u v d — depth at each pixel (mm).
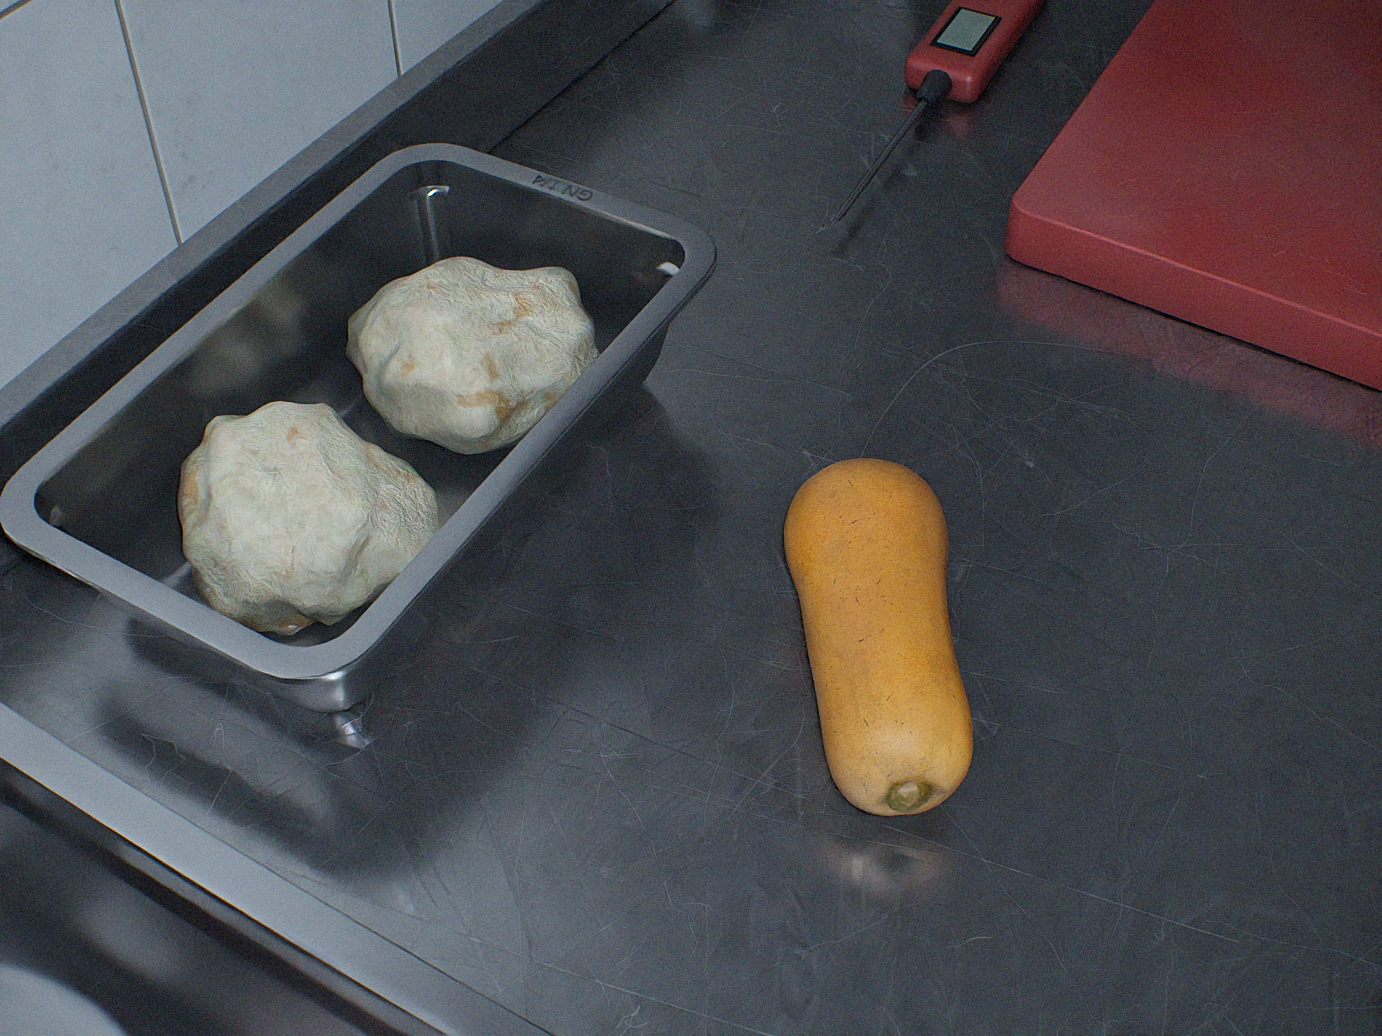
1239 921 512
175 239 674
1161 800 544
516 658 585
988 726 566
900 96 838
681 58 862
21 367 622
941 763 512
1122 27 892
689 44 872
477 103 773
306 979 409
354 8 716
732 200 773
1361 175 745
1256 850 530
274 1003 422
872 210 769
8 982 489
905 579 546
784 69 855
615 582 610
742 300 722
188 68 639
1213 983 497
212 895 407
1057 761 555
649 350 650
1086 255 718
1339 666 583
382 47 745
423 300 620
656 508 636
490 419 617
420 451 651
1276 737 562
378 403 643
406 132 732
